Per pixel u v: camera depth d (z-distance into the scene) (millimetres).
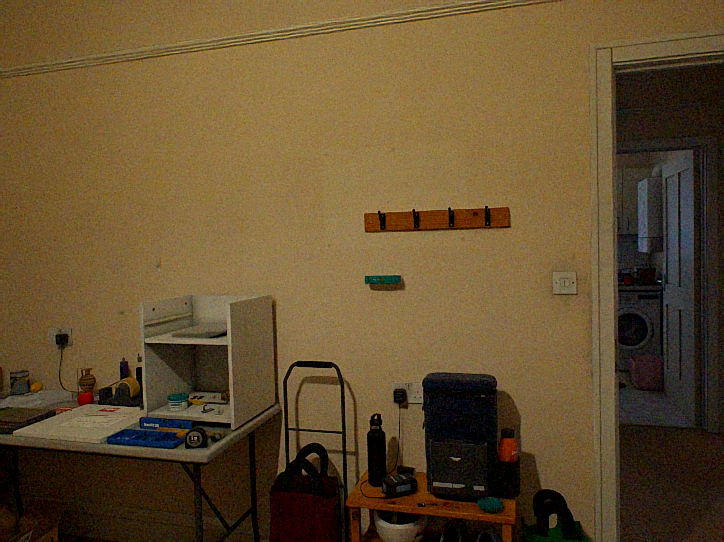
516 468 1984
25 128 2769
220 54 2456
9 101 2789
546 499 2148
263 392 2295
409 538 2013
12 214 2816
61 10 2678
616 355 2065
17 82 2770
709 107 3874
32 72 2727
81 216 2700
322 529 2030
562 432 2130
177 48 2492
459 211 2182
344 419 2218
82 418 2227
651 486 3134
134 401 2438
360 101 2290
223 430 2026
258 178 2432
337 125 2322
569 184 2083
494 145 2151
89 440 1991
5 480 2850
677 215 4470
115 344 2679
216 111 2474
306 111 2357
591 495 2111
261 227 2439
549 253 2114
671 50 1958
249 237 2457
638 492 3065
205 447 1907
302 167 2374
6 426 2122
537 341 2140
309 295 2391
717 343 3922
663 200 4895
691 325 4148
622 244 6251
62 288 2751
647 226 5047
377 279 2241
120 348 2672
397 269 2279
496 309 2177
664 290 4894
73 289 2732
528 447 2167
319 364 2250
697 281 4063
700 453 3588
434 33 2195
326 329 2376
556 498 2134
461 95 2177
